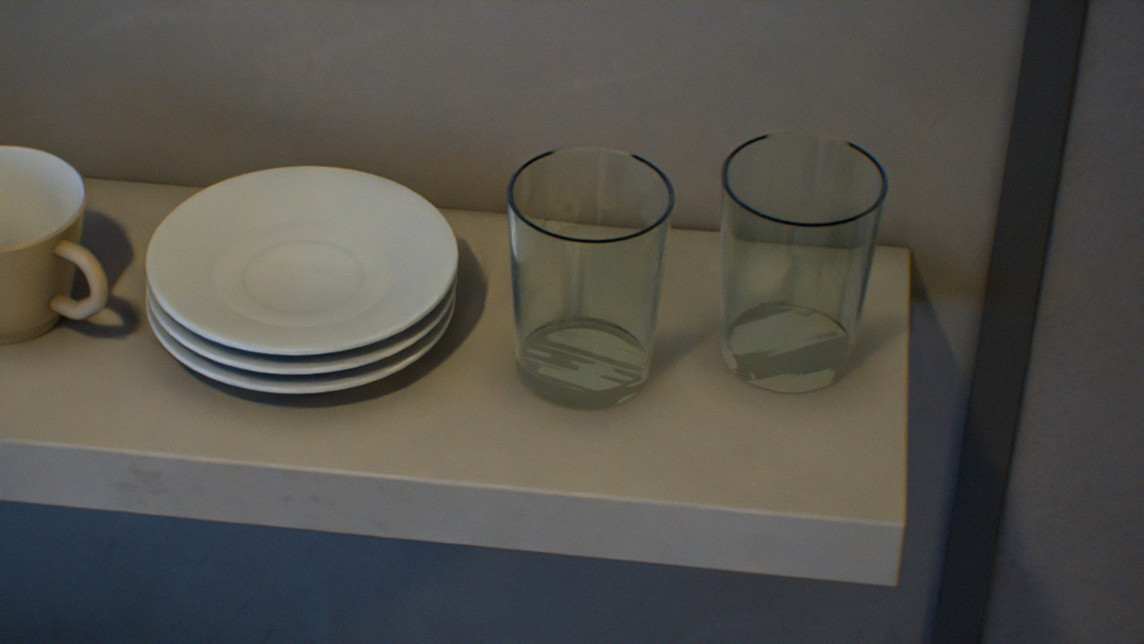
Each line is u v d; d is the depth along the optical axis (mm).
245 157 1389
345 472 1236
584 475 1235
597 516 1232
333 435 1254
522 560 1526
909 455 1448
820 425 1263
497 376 1288
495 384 1283
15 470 1259
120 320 1316
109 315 1319
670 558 1241
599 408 1271
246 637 1587
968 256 1370
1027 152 1326
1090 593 1489
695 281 1345
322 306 1283
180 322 1256
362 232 1323
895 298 1336
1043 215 1345
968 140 1330
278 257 1312
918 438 1441
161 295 1268
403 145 1373
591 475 1235
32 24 1358
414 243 1308
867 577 1233
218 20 1344
